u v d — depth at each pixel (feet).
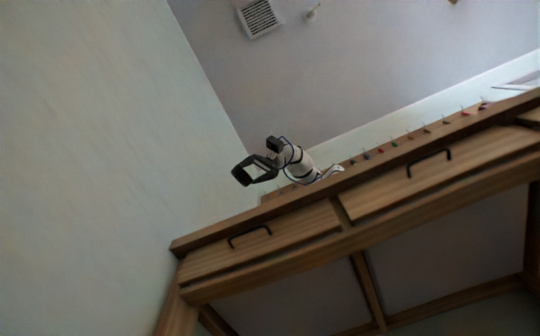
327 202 1.863
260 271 1.680
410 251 1.811
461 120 1.775
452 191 1.445
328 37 5.941
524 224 1.735
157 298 1.760
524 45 6.057
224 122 6.142
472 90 5.777
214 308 2.036
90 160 1.688
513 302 2.090
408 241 1.764
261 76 6.341
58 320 1.094
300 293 1.969
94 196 1.603
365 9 5.652
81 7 2.255
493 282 2.160
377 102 6.682
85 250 1.375
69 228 1.335
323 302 2.034
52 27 1.800
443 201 1.474
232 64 6.188
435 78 6.393
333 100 6.649
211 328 2.076
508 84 5.258
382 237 1.582
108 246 1.548
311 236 1.638
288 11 5.665
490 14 5.724
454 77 6.382
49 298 1.096
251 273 1.687
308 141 7.149
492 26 5.840
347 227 1.626
